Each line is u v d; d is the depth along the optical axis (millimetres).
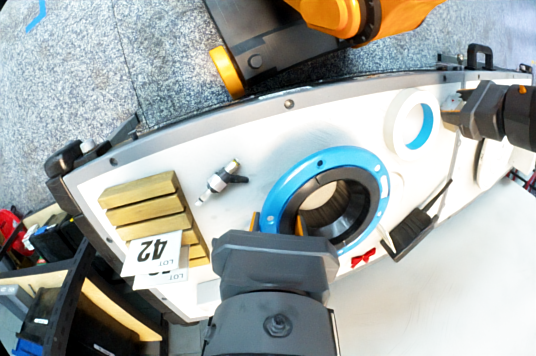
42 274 326
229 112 234
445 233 516
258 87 849
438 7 782
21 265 771
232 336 96
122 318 468
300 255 178
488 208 518
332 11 249
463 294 347
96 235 261
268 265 165
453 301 346
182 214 250
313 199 323
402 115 262
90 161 223
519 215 428
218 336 100
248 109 238
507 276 310
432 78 271
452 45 922
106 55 611
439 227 542
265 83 848
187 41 690
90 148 231
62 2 397
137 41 629
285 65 653
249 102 247
